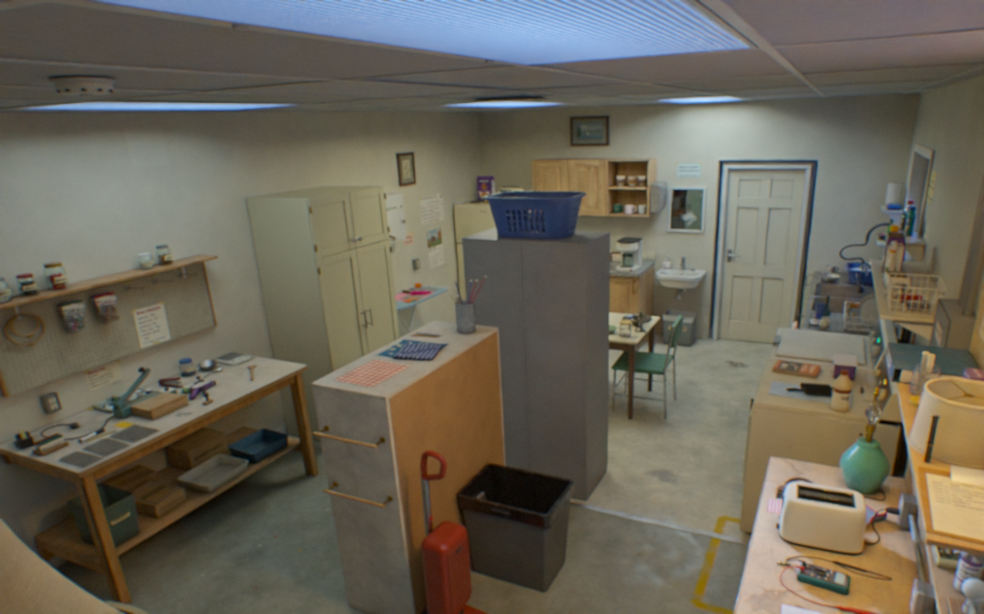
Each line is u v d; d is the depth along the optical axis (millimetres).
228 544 3755
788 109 5884
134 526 3413
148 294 3880
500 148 7243
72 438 3292
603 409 4151
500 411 3635
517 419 4077
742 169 6282
